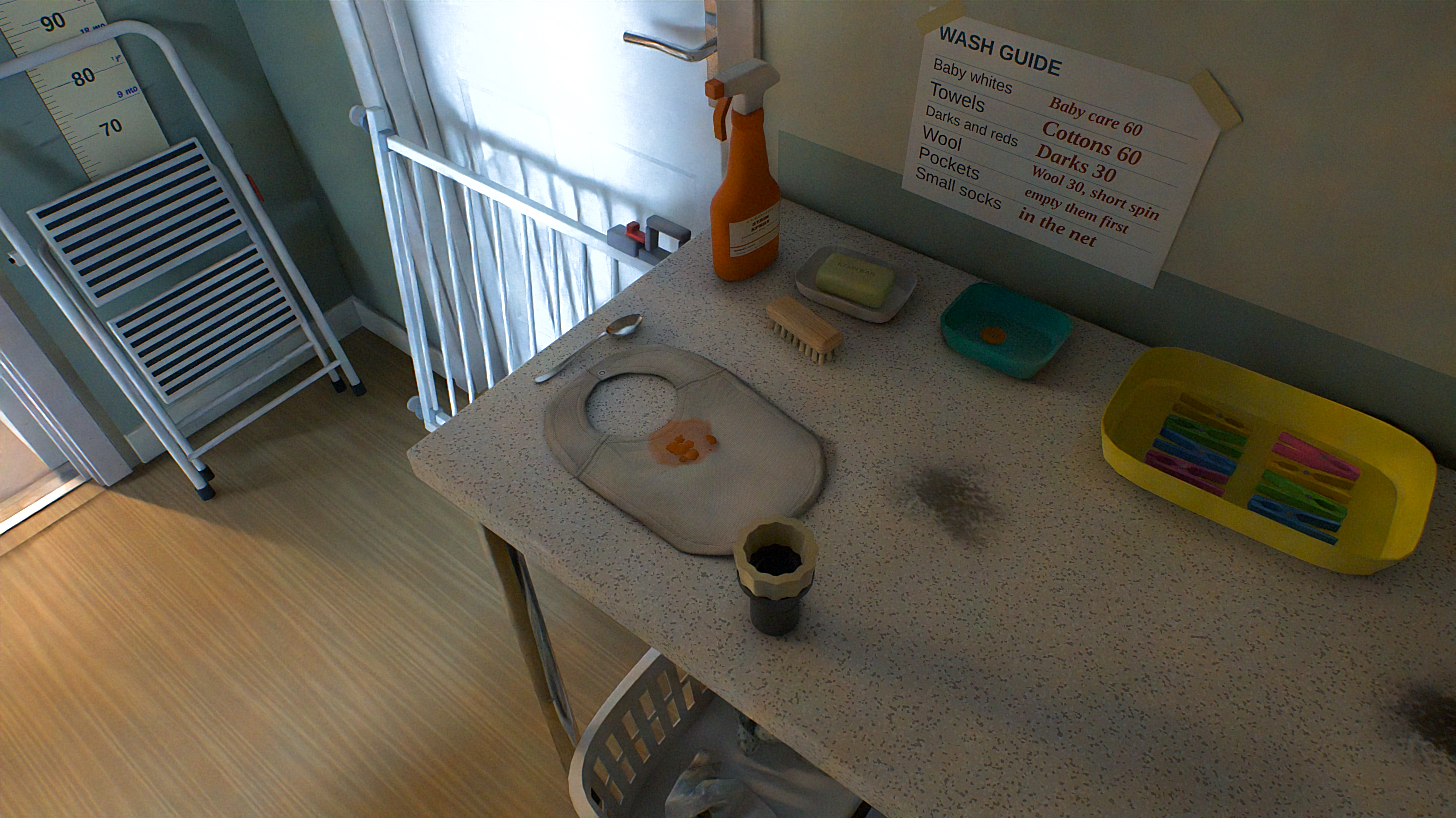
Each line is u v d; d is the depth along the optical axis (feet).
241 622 5.915
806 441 2.892
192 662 5.725
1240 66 2.551
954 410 2.991
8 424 6.836
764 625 2.412
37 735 5.416
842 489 2.774
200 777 5.221
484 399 3.073
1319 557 2.503
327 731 5.394
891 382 3.087
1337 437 2.831
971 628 2.439
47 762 5.301
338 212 6.947
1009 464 2.828
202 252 6.140
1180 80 2.670
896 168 3.484
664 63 4.289
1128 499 2.724
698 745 5.266
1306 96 2.493
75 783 5.213
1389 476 2.749
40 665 5.734
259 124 6.483
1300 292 2.810
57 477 6.784
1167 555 2.585
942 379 3.091
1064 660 2.369
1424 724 2.231
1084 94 2.863
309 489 6.671
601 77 4.618
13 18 5.108
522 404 3.053
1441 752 2.183
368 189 6.399
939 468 2.823
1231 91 2.602
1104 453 2.802
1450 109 2.312
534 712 5.447
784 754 5.219
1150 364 3.011
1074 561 2.578
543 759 5.249
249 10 5.957
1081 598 2.495
